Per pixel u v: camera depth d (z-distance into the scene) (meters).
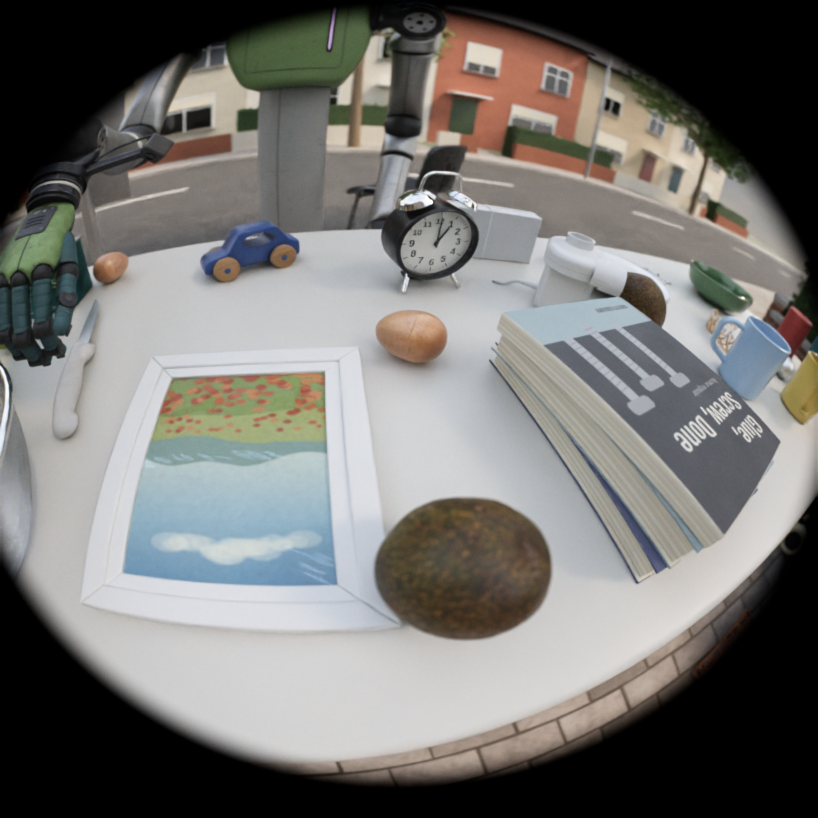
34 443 0.217
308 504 0.212
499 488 0.244
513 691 0.141
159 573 0.164
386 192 0.766
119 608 0.136
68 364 0.266
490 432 0.280
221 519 0.197
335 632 0.163
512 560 0.119
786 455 0.282
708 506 0.155
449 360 0.339
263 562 0.181
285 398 0.273
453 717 0.130
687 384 0.236
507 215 0.471
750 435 0.201
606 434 0.217
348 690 0.140
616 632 0.164
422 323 0.299
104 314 0.360
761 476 0.171
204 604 0.152
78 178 0.197
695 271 0.565
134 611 0.138
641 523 0.197
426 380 0.316
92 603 0.132
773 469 0.265
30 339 0.184
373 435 0.269
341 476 0.226
